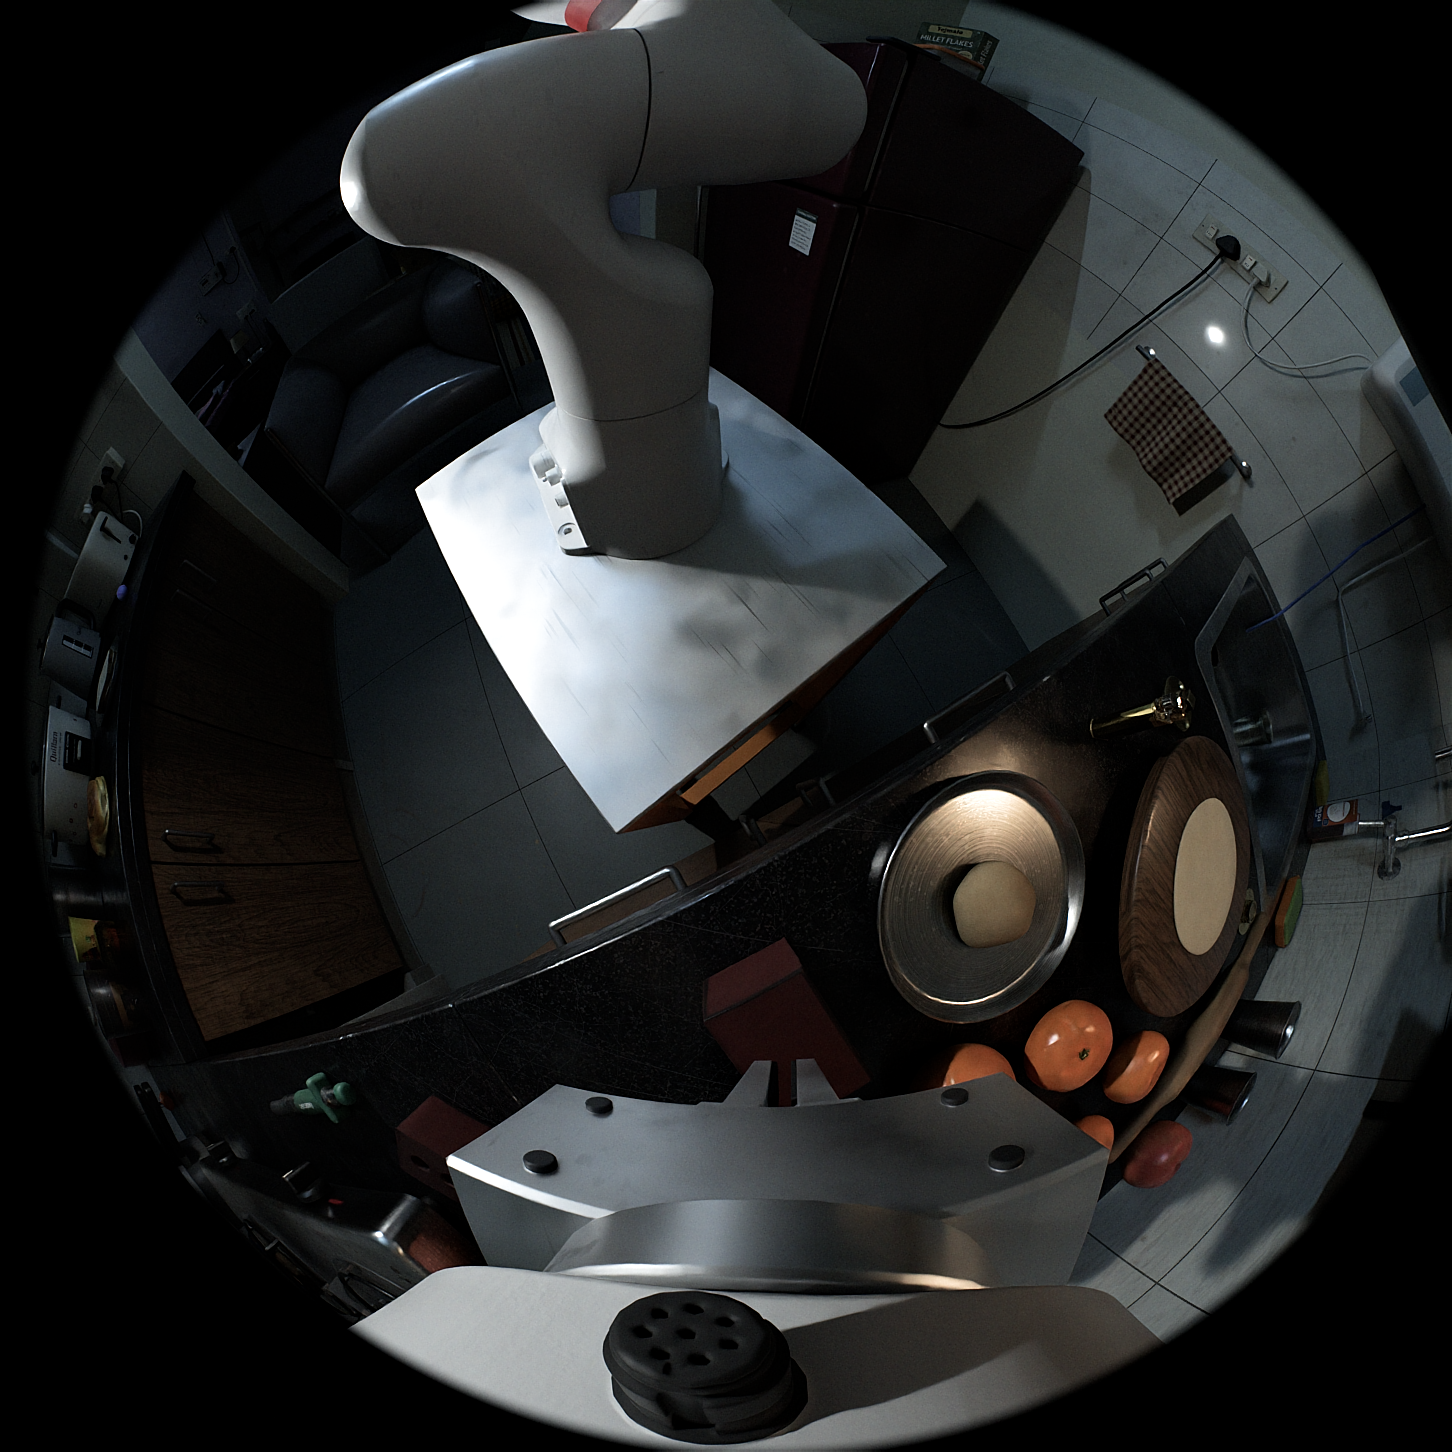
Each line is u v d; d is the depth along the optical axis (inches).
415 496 44.28
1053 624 44.72
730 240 22.70
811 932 8.35
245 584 20.13
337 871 25.48
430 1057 6.07
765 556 14.29
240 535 18.75
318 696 31.34
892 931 8.47
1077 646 12.46
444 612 41.24
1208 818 8.86
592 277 4.58
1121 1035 8.33
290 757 24.20
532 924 35.28
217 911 9.58
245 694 19.26
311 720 29.09
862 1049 7.76
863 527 15.20
